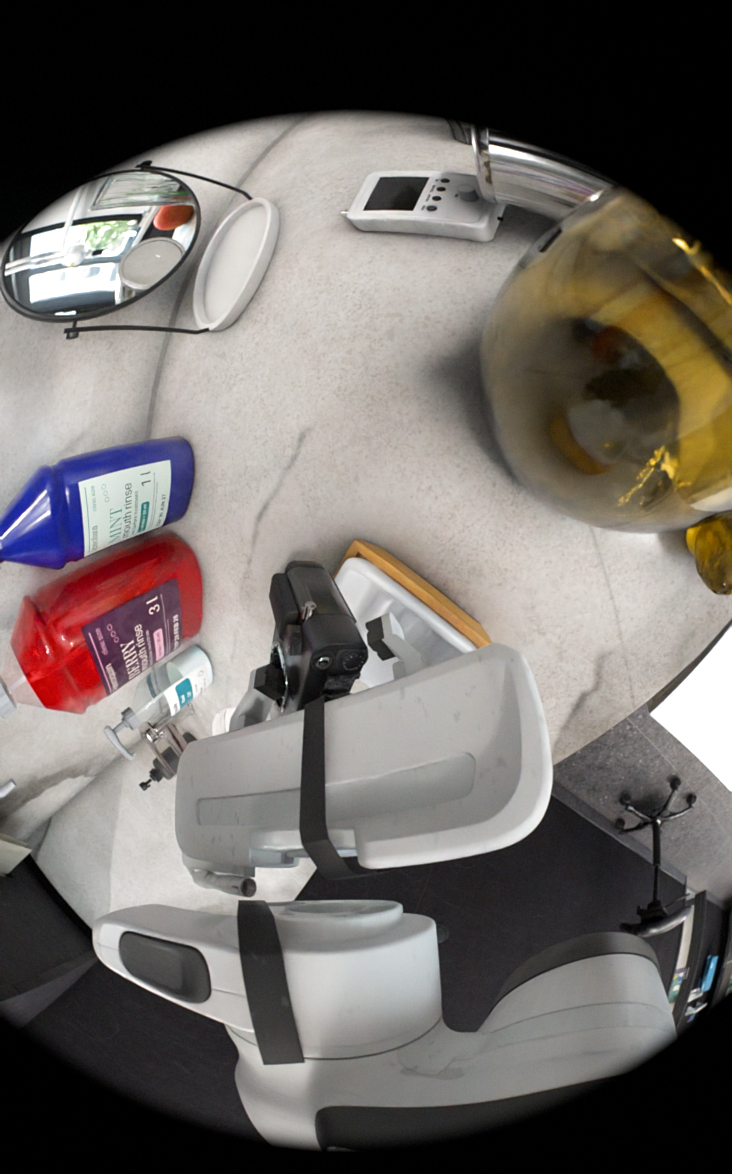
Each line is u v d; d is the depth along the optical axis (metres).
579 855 1.096
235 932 0.073
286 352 0.195
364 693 0.134
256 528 0.302
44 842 0.428
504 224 0.065
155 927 0.059
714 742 0.275
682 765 0.937
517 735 0.088
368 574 0.207
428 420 0.183
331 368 0.189
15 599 0.259
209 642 0.452
